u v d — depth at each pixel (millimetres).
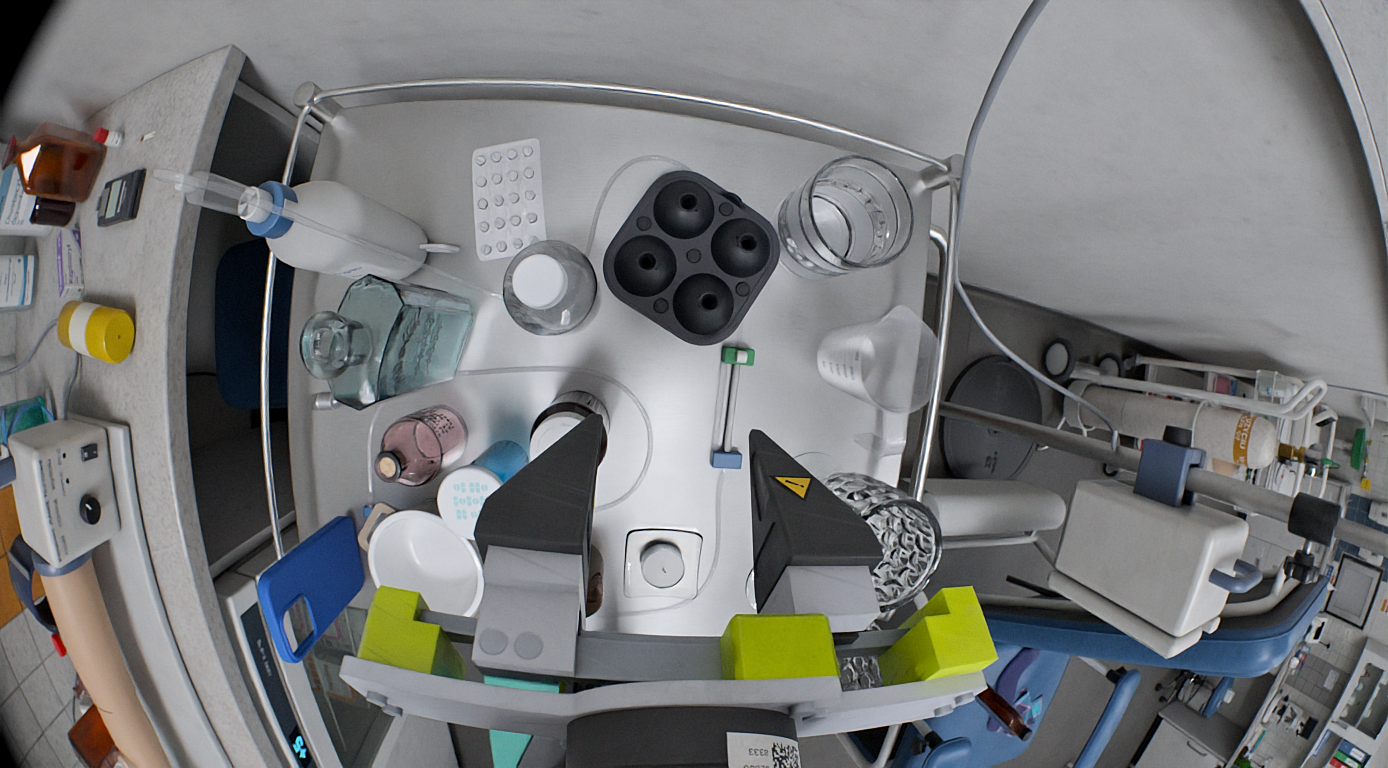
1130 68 245
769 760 82
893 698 105
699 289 357
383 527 321
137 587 238
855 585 119
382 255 275
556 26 341
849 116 493
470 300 366
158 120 187
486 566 101
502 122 345
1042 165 488
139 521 244
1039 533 1655
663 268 350
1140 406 1197
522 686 399
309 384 340
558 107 353
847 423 456
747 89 462
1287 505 238
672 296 369
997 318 1453
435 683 85
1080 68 278
